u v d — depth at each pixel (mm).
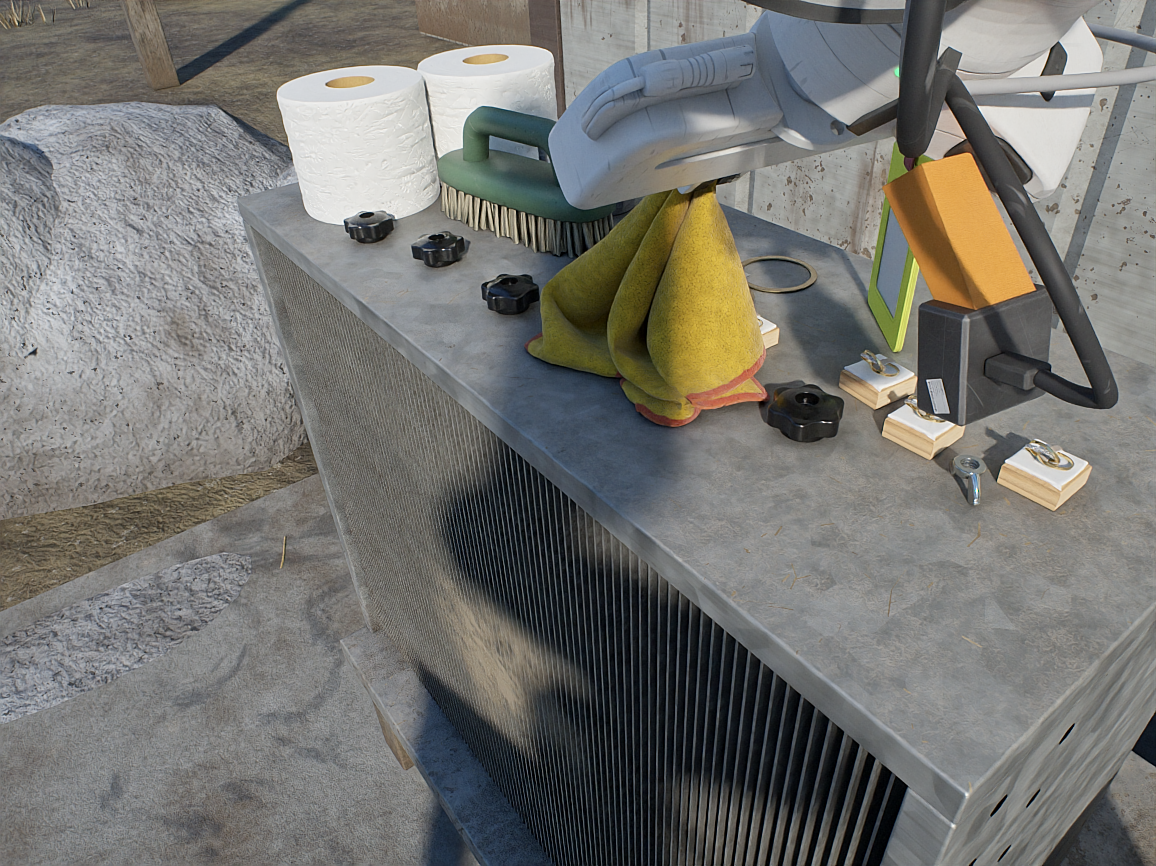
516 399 470
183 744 1147
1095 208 830
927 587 341
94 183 1622
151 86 4404
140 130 1719
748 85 314
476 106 690
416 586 832
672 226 448
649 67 286
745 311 457
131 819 1061
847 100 280
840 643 321
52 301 1500
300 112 646
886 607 334
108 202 1614
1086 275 863
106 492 1597
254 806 1067
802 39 274
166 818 1060
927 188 285
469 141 655
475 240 655
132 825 1054
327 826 1040
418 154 690
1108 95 786
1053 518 370
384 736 1117
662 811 537
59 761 1135
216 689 1220
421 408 600
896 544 362
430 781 939
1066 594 334
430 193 718
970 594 337
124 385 1540
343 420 805
